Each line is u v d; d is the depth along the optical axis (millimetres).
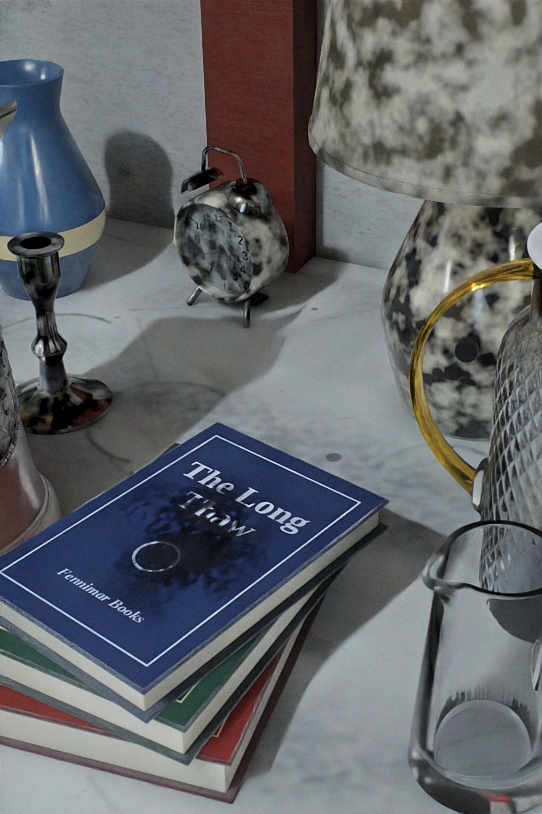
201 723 628
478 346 846
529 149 722
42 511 812
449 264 847
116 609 645
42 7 1211
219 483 741
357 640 735
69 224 1079
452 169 736
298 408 961
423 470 885
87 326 1085
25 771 654
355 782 643
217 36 1082
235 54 1082
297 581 682
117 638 626
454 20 703
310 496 728
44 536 700
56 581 666
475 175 733
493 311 842
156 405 969
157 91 1198
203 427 940
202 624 634
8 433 766
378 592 772
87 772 652
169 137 1218
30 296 912
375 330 1068
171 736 616
